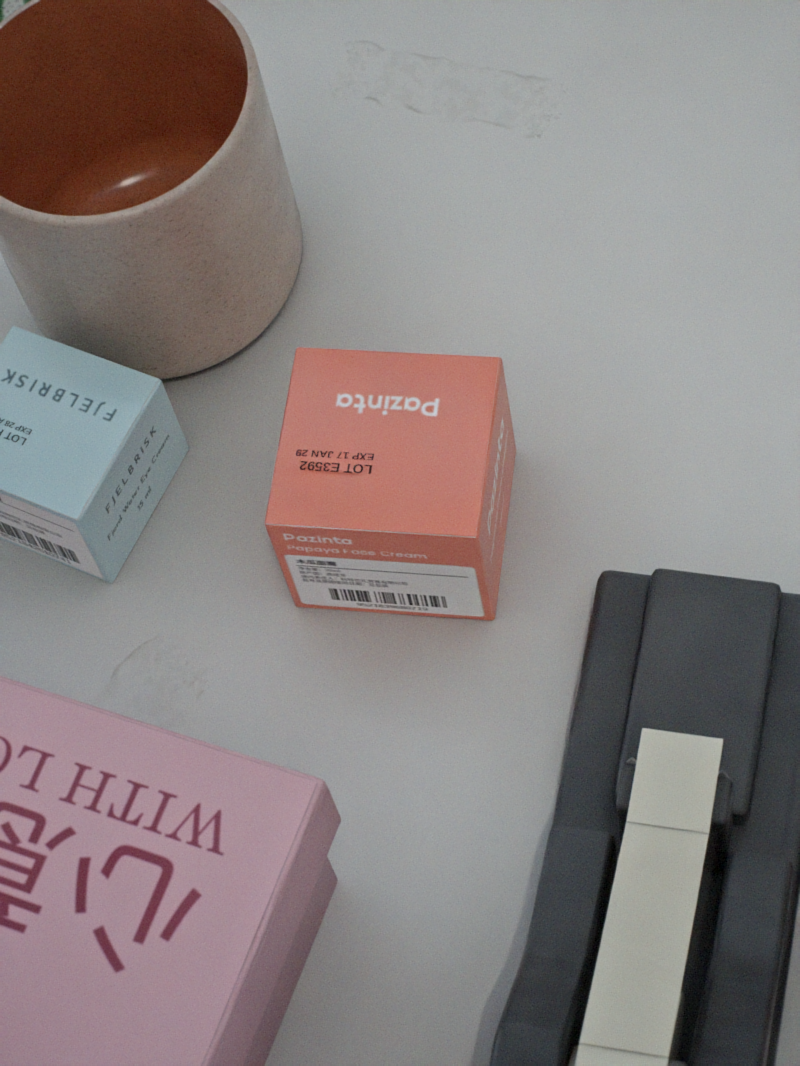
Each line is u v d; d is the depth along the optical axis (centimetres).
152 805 48.5
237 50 56.9
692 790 47.9
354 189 62.7
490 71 64.0
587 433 58.1
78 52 59.1
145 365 59.0
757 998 46.7
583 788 52.3
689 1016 49.4
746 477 56.9
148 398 56.1
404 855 53.4
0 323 62.2
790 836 51.0
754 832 51.2
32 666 57.0
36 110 59.8
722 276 59.8
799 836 51.0
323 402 54.2
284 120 64.2
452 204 62.0
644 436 57.8
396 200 62.3
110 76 60.3
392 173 62.8
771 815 51.3
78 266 55.0
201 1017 46.1
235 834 47.9
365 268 61.4
